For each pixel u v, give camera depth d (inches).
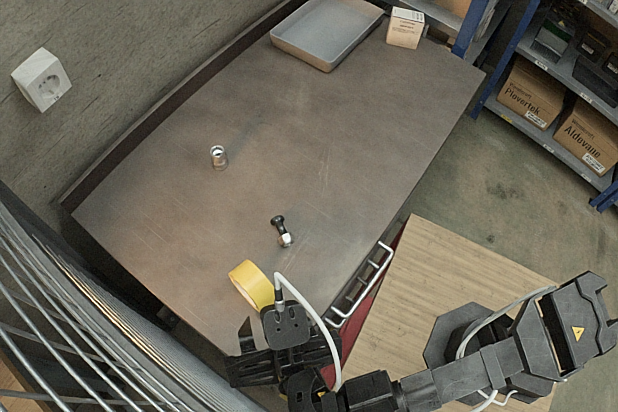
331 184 31.46
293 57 36.92
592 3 44.44
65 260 28.18
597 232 69.90
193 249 29.12
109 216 30.02
